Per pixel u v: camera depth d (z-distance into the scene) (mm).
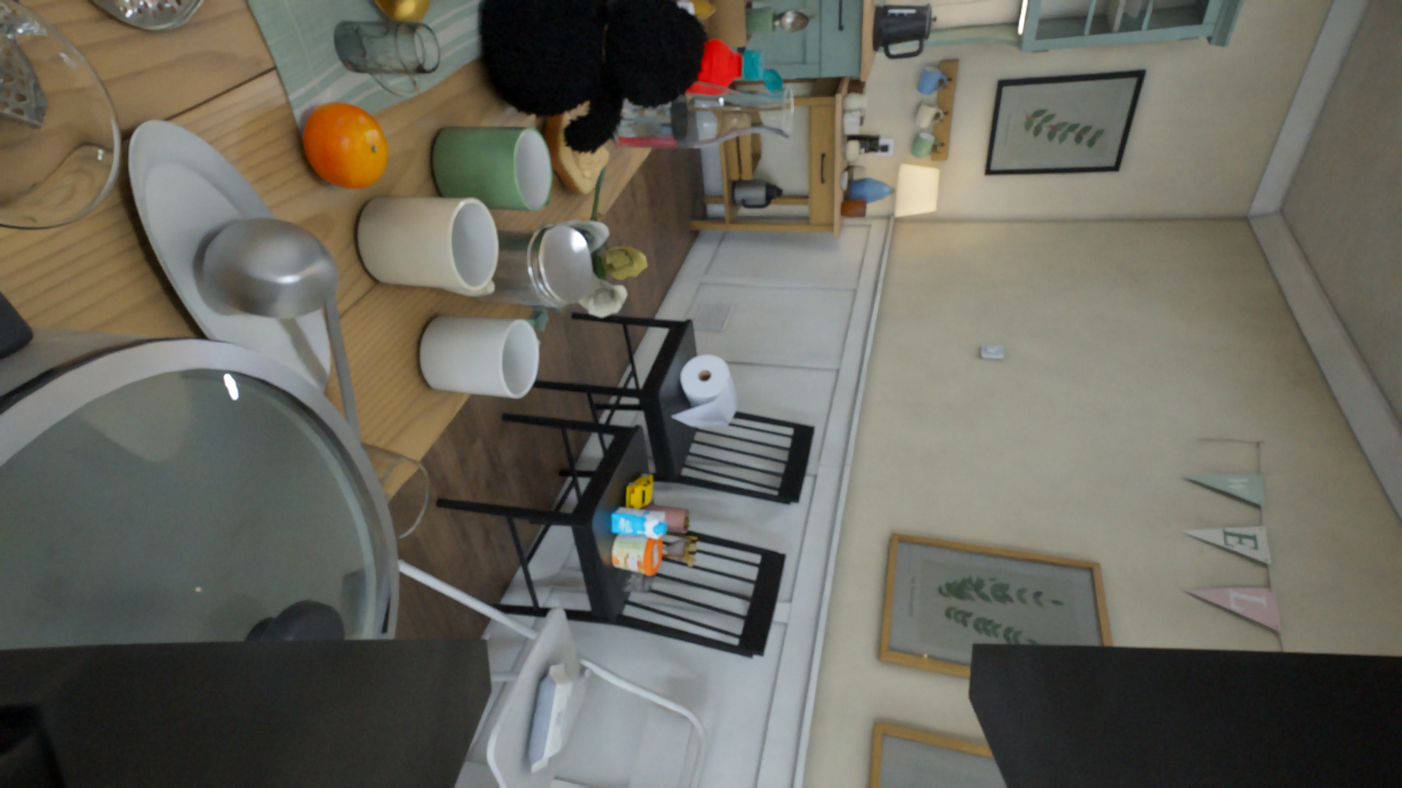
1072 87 3786
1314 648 2293
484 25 901
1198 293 3559
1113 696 92
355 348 754
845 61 3497
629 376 3026
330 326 624
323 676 87
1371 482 2702
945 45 3813
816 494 2857
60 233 516
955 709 2228
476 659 138
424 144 831
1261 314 3403
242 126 629
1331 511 2628
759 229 4208
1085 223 4114
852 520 2768
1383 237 3007
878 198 4101
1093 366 3264
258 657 76
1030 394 3175
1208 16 3244
